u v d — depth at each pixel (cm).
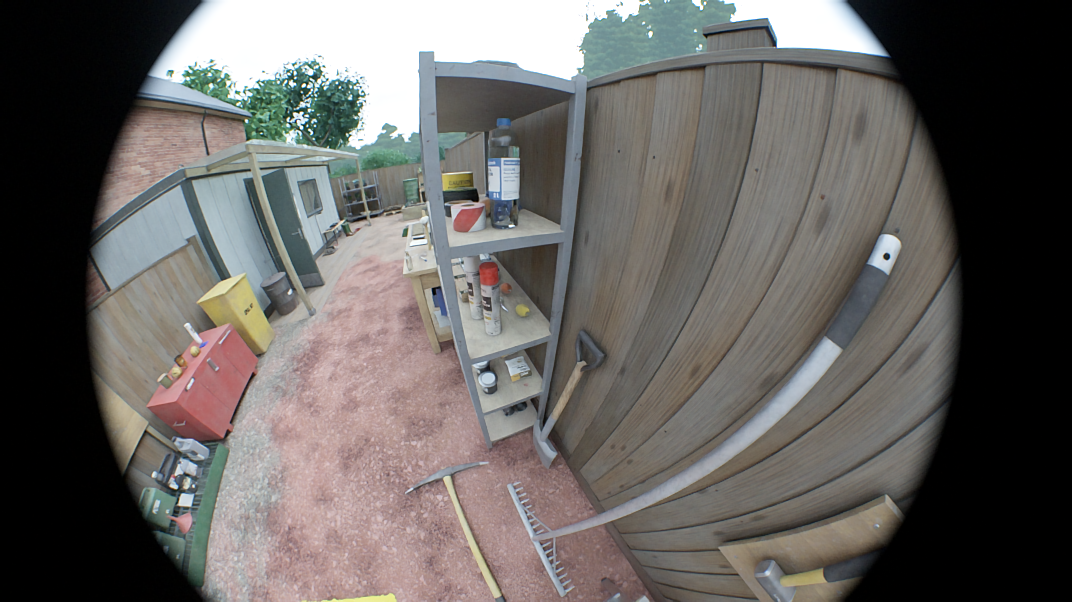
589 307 70.5
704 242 32.2
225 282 129.4
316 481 87.7
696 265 34.8
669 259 40.2
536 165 78.1
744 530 23.1
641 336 51.9
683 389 42.1
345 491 89.1
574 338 84.0
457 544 78.0
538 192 82.5
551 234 62.1
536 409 152.0
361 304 256.4
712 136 24.4
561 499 101.7
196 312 99.4
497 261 142.8
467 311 98.2
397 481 102.4
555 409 91.1
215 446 65.0
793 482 17.0
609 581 57.8
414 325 227.8
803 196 15.7
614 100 39.0
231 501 48.7
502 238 56.8
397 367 179.3
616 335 61.2
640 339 52.3
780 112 13.8
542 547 78.3
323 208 442.4
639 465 58.6
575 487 107.4
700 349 37.1
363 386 158.2
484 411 99.9
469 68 31.1
